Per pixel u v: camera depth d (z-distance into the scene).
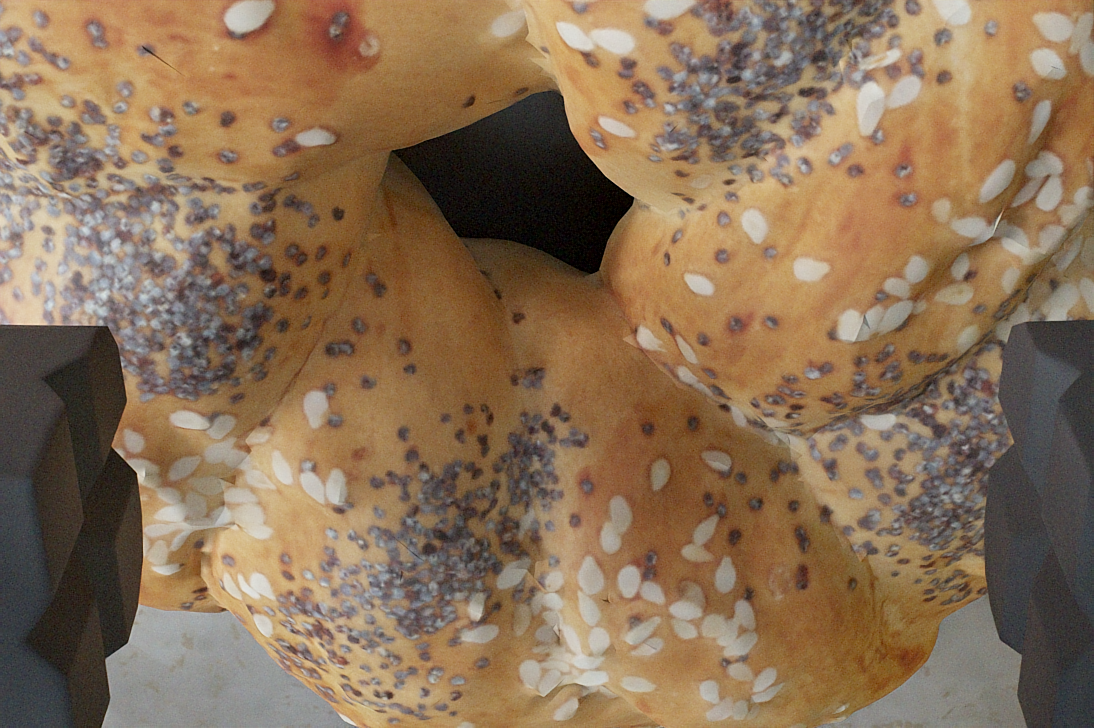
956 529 0.131
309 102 0.108
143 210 0.113
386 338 0.123
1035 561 0.099
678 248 0.121
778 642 0.131
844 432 0.128
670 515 0.127
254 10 0.104
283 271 0.116
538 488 0.127
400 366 0.122
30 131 0.109
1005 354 0.102
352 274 0.122
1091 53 0.109
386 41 0.108
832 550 0.131
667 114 0.110
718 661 0.131
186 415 0.119
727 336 0.122
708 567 0.128
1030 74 0.109
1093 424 0.089
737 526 0.129
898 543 0.131
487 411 0.125
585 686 0.136
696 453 0.128
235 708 0.168
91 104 0.107
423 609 0.127
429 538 0.124
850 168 0.111
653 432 0.127
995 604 0.104
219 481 0.124
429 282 0.125
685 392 0.129
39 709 0.092
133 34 0.105
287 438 0.123
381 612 0.127
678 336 0.124
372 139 0.112
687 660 0.131
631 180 0.119
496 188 0.143
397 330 0.123
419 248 0.125
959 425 0.126
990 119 0.110
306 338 0.120
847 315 0.117
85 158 0.110
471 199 0.143
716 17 0.105
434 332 0.124
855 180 0.112
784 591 0.130
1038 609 0.095
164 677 0.166
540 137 0.141
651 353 0.128
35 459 0.087
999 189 0.112
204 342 0.115
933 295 0.118
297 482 0.123
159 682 0.166
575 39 0.107
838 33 0.108
